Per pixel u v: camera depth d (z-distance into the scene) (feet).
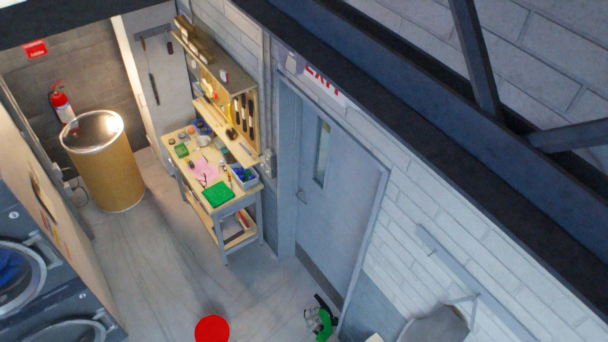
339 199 8.535
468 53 0.858
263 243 12.887
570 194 0.769
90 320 8.947
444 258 5.433
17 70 10.908
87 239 12.168
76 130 11.823
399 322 7.442
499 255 4.578
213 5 8.527
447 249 5.366
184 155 11.168
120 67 12.793
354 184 7.751
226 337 9.939
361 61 1.154
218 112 11.143
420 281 6.260
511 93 3.602
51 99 11.697
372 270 7.497
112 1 1.327
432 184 5.090
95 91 12.799
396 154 5.459
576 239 0.796
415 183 5.386
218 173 10.837
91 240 12.707
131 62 11.295
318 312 11.368
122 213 13.476
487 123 0.874
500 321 5.014
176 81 12.187
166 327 10.975
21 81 11.162
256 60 7.892
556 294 4.074
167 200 13.901
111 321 9.536
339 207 8.690
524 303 4.528
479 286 5.041
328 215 9.328
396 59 1.031
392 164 5.631
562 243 0.794
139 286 11.753
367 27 1.168
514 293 4.620
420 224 5.656
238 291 11.775
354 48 1.155
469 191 0.881
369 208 7.652
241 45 8.185
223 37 8.815
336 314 11.390
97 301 8.872
